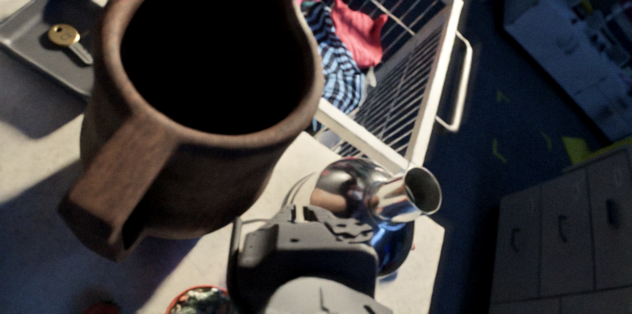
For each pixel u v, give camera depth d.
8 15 0.269
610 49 3.019
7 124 0.242
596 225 1.211
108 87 0.128
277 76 0.208
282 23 0.187
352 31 0.713
